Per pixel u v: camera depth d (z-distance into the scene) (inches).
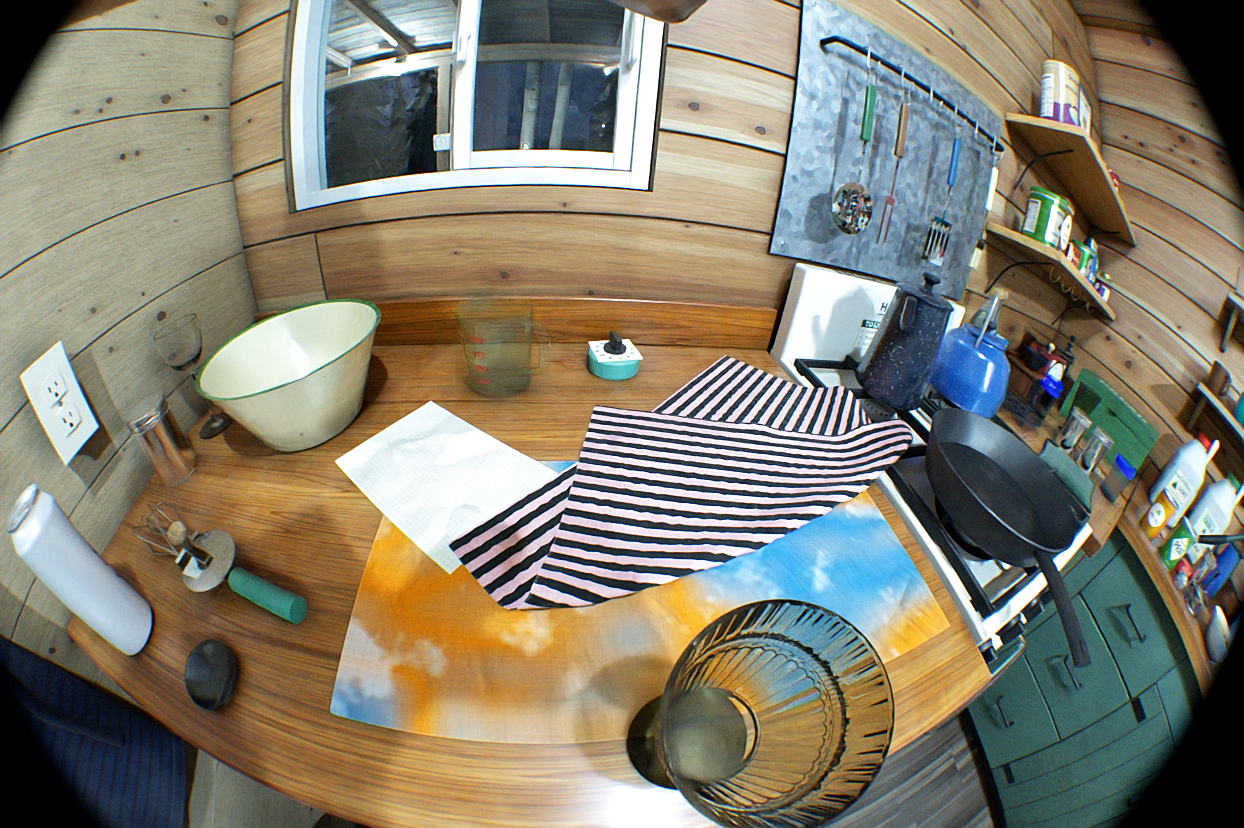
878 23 12.31
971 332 18.34
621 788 5.78
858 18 12.10
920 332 15.90
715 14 13.41
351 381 14.17
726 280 23.58
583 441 16.47
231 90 10.38
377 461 14.11
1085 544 10.41
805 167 18.79
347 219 18.18
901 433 16.32
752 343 25.62
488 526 12.19
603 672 8.45
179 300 12.00
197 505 9.84
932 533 11.91
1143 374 13.68
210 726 3.72
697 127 17.72
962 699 6.05
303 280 19.67
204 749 2.99
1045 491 10.54
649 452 16.00
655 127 18.24
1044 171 16.59
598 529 12.50
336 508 11.78
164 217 9.28
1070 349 27.10
